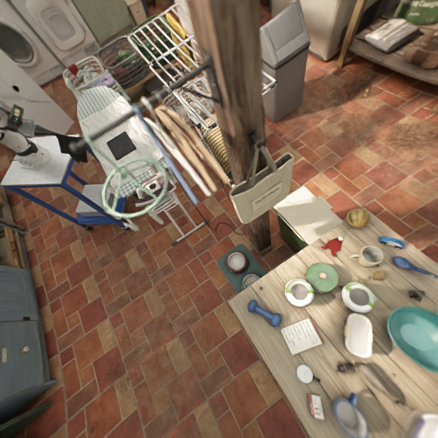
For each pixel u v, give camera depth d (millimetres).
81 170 3027
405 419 1010
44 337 2246
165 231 2420
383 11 2888
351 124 2457
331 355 1106
